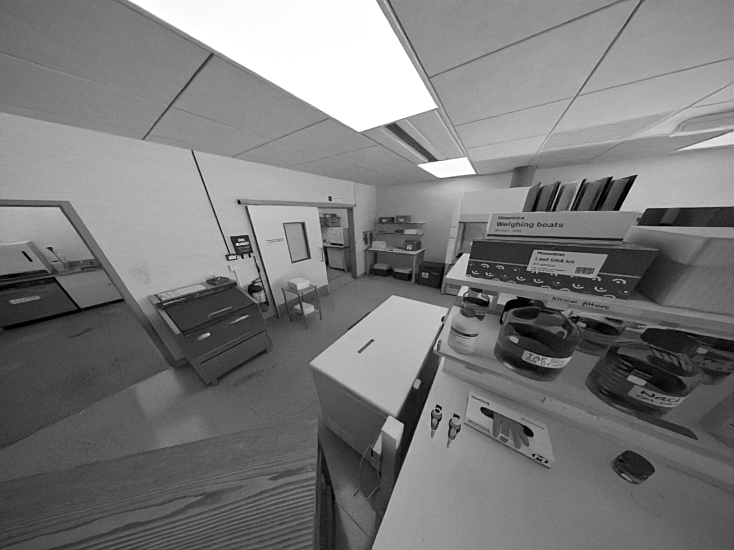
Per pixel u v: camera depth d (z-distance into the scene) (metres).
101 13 0.534
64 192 1.208
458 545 0.456
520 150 1.839
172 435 1.295
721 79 0.865
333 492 0.959
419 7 0.535
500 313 0.707
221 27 0.582
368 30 0.601
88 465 0.567
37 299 2.670
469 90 0.908
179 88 0.853
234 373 1.794
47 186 1.159
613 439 0.645
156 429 1.334
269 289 2.546
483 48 0.674
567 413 0.696
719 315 0.269
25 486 0.525
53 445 1.252
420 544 0.458
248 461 0.569
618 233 0.319
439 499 0.529
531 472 0.580
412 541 0.462
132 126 1.200
